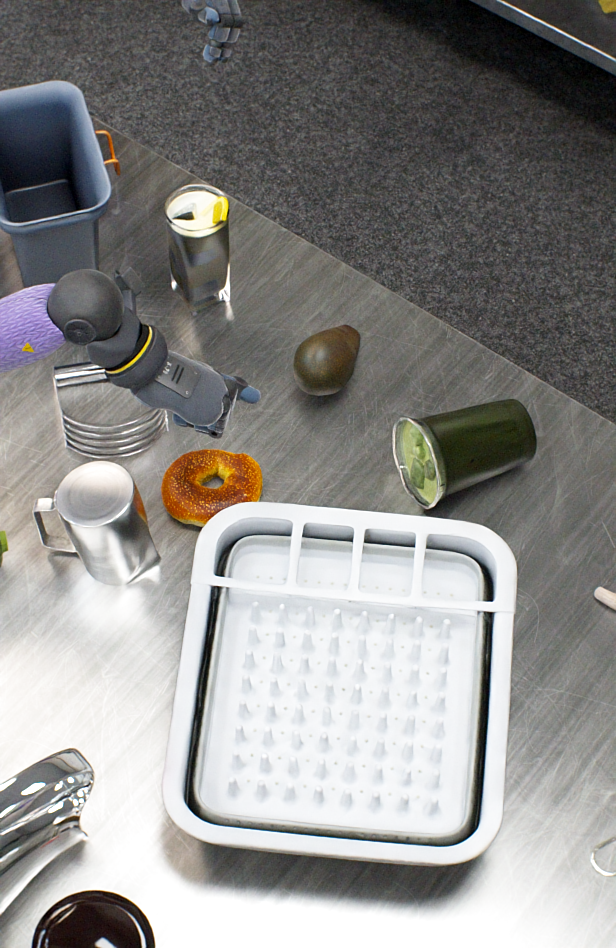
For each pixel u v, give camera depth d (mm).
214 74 3574
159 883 1716
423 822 1715
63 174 2214
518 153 3463
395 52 3617
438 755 1734
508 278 3285
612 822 1757
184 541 1933
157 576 1909
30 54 3603
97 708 1820
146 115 3507
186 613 1884
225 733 1763
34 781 1625
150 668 1847
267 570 1867
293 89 3553
